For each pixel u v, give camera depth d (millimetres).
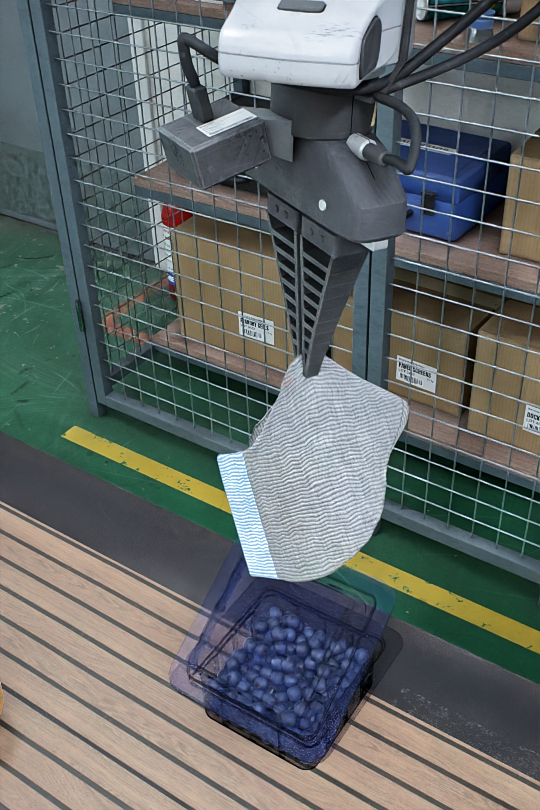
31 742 733
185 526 925
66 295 2846
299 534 624
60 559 892
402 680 770
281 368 2272
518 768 703
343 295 539
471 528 1988
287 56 406
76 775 709
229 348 2335
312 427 598
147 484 2134
